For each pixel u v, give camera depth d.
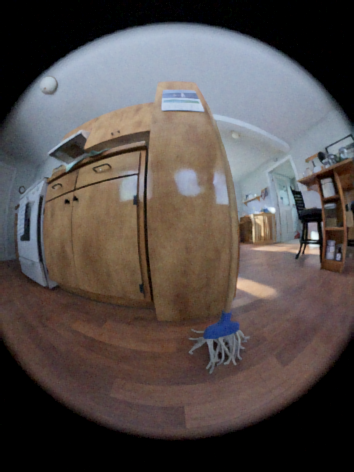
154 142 0.408
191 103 0.405
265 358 0.115
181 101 0.404
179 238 0.408
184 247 0.408
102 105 0.651
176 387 0.097
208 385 0.094
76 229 0.409
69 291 0.486
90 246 0.411
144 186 0.451
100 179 0.414
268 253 1.311
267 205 2.349
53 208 0.402
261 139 1.207
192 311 0.407
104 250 0.413
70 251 0.406
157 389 0.088
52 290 0.413
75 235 0.408
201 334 0.307
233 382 0.082
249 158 2.091
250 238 2.848
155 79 0.474
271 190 2.085
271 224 2.231
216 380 0.105
